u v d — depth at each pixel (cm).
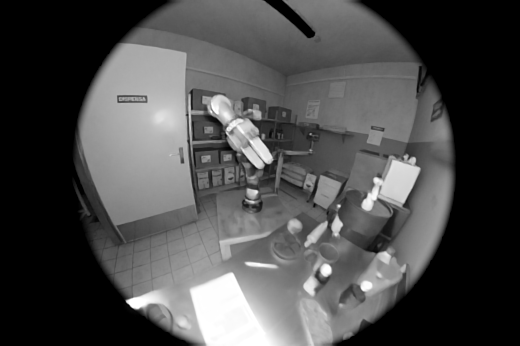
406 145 133.9
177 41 126.6
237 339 18.7
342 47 131.9
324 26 102.3
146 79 79.0
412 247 37.5
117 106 70.8
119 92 68.2
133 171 94.7
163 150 109.5
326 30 108.1
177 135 114.5
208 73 172.5
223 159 203.2
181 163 125.8
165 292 25.9
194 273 94.5
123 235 96.8
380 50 109.4
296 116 274.8
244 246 108.9
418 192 56.8
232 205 93.5
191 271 95.6
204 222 159.4
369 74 151.4
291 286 34.1
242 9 91.1
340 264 41.5
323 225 58.5
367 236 53.9
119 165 84.5
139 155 95.2
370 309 23.5
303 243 52.0
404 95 122.2
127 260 83.5
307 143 269.5
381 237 68.7
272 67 239.2
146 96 84.2
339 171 217.3
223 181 241.9
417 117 104.3
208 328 20.1
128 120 80.5
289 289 33.1
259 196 90.1
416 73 100.7
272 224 78.8
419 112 98.0
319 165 255.1
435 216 30.8
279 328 22.1
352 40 111.8
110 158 77.7
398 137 140.9
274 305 28.3
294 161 306.1
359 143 188.2
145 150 97.9
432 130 56.5
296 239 51.5
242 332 20.6
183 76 98.4
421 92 95.6
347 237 60.8
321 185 196.0
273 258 44.3
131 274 73.4
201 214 173.2
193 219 156.8
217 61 174.1
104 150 72.5
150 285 72.0
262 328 22.0
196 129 179.0
